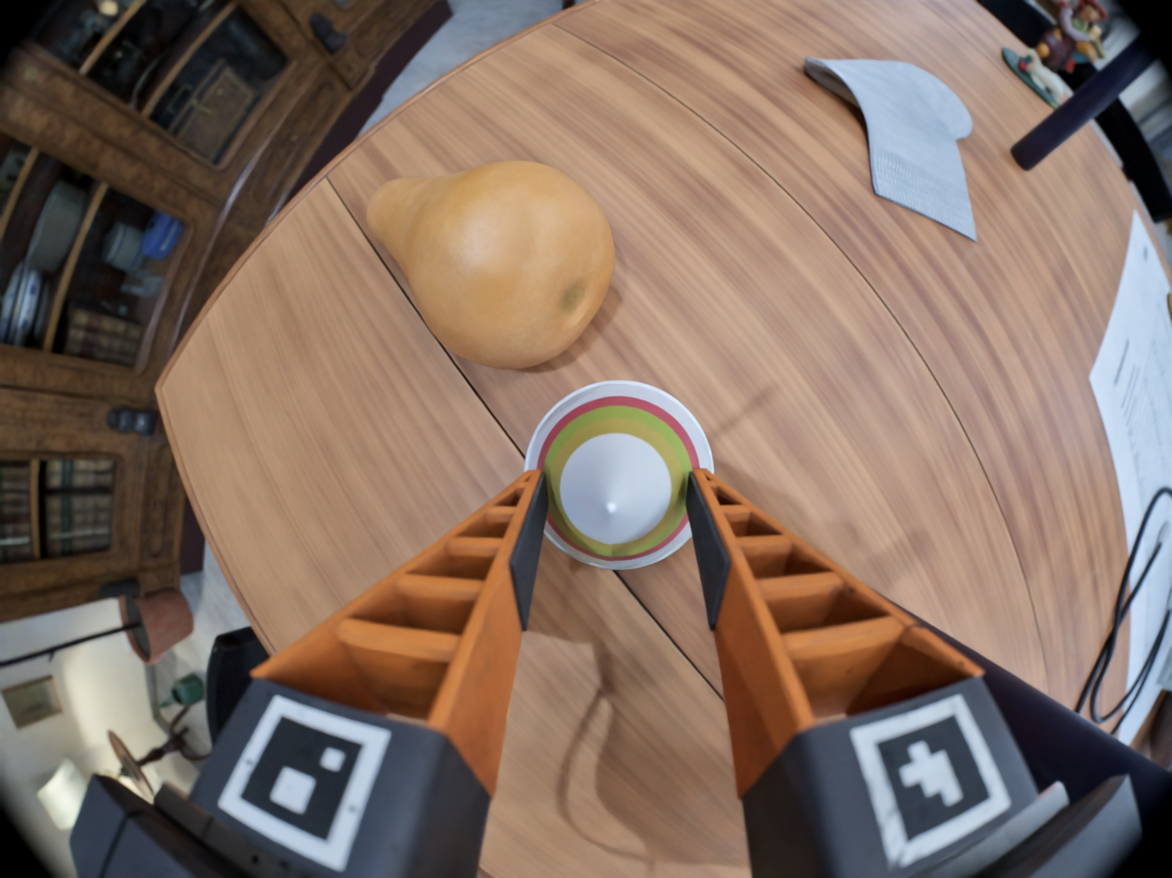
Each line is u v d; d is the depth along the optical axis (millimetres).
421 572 71
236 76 553
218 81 514
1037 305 134
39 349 368
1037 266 134
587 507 77
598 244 111
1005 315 138
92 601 547
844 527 146
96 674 720
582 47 166
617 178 161
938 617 137
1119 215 115
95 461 603
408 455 165
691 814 145
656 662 151
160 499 817
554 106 165
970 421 140
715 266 155
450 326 110
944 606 137
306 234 177
